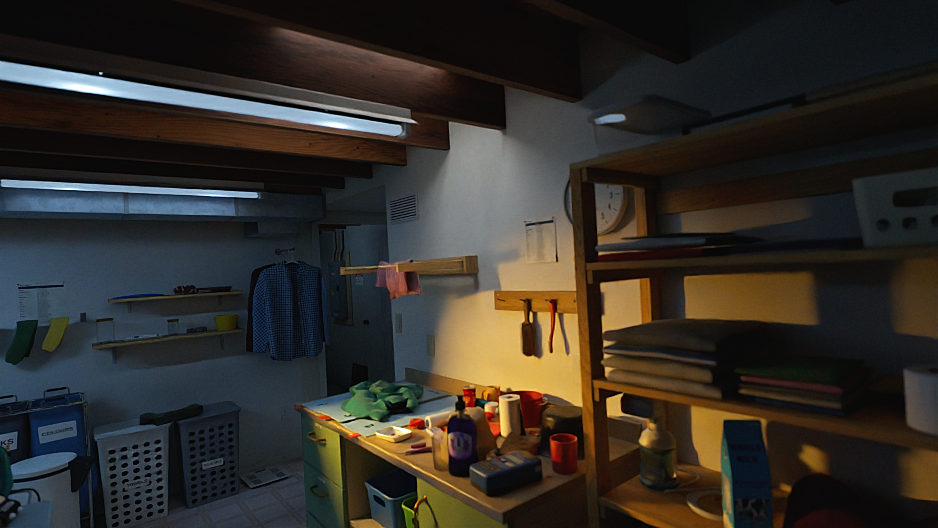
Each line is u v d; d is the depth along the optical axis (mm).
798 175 1259
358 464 2120
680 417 1555
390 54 1338
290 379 4137
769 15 1315
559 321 1929
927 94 848
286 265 3845
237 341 3890
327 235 6916
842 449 1227
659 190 1580
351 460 2100
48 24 1181
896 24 1116
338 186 3355
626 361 1270
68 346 3244
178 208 3040
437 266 2185
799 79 1267
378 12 1283
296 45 1557
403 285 2158
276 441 4048
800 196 1258
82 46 1220
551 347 1901
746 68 1364
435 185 2546
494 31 1540
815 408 976
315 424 2290
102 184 2601
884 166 1126
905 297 1122
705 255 1127
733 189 1384
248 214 3294
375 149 2631
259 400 3977
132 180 2614
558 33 1732
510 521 1277
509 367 2164
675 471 1410
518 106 2057
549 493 1358
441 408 2185
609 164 1320
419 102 1842
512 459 1438
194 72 1361
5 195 2552
